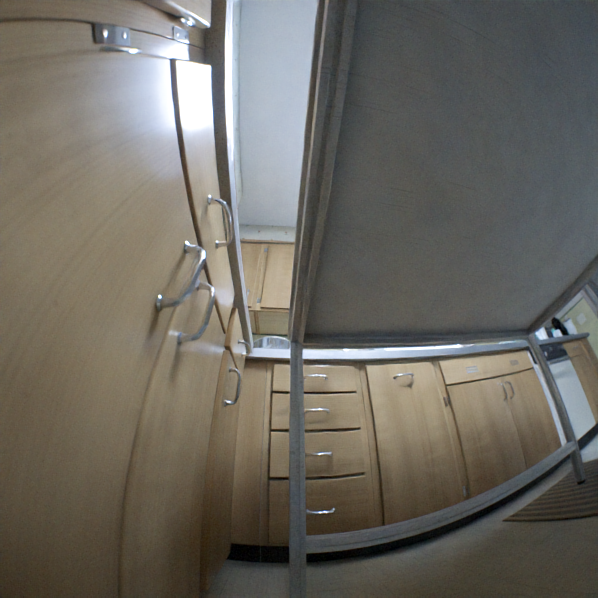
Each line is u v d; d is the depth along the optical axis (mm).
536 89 188
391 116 296
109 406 132
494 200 388
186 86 194
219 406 487
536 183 333
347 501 631
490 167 334
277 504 616
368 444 799
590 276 495
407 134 316
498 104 238
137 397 173
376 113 295
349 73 249
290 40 1023
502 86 210
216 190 389
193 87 210
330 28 178
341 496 645
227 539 406
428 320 738
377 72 243
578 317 1573
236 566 454
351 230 474
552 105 195
